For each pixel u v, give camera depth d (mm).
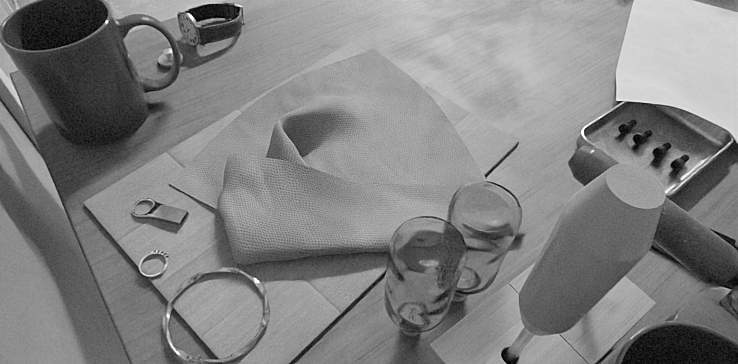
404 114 441
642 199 141
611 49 527
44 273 348
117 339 466
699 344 230
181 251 345
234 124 426
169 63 476
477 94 469
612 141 433
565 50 522
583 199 154
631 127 431
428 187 387
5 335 228
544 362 247
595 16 568
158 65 482
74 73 355
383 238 345
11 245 309
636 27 556
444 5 570
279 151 374
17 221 352
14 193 386
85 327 377
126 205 369
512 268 349
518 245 362
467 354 248
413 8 563
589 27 552
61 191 379
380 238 345
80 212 367
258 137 417
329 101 417
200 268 337
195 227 358
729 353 222
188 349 304
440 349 249
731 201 396
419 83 472
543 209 384
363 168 399
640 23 562
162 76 471
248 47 505
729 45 541
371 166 400
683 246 194
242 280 332
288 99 449
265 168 367
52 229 451
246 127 424
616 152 424
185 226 359
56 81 355
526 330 223
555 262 169
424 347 311
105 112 390
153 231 355
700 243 191
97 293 494
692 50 531
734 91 488
